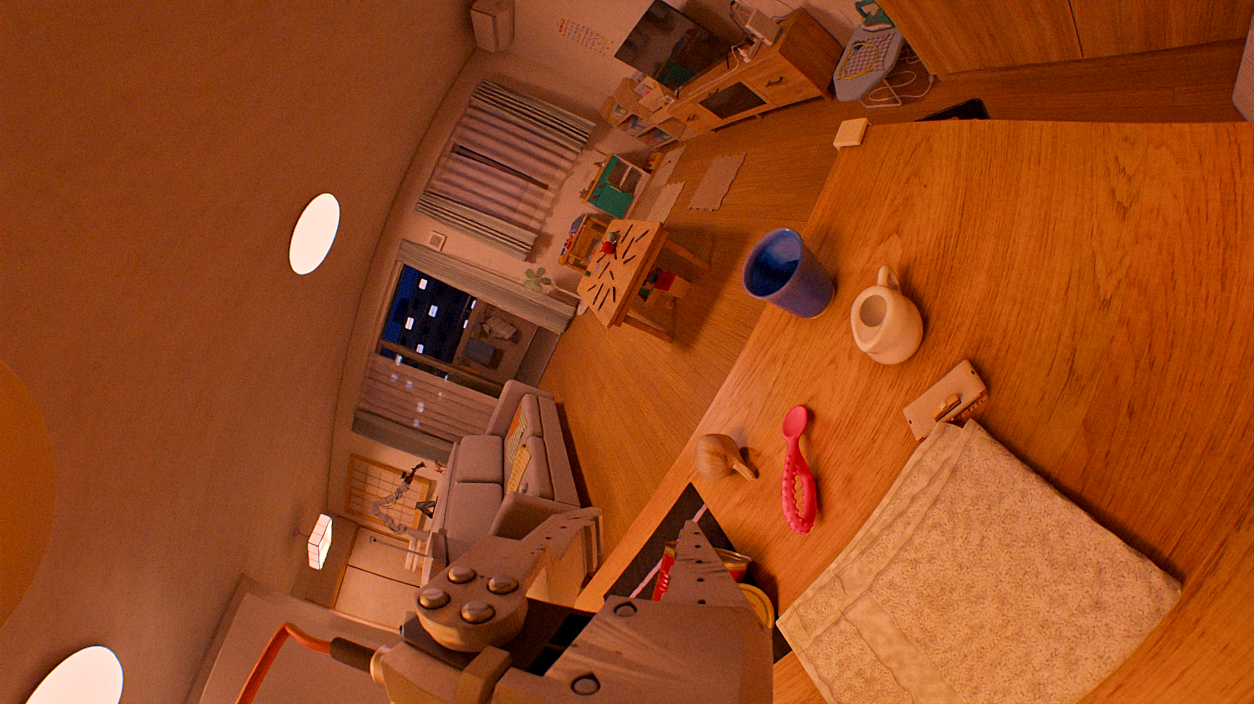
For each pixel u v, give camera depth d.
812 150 1.439
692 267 2.152
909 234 0.277
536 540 0.103
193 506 1.103
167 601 0.730
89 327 0.371
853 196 0.358
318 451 3.598
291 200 1.505
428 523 4.938
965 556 0.144
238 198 1.022
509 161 3.460
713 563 0.087
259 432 1.956
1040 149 0.134
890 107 1.010
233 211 1.025
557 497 2.036
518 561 0.073
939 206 0.245
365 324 3.735
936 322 0.235
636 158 3.792
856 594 0.206
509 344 6.046
